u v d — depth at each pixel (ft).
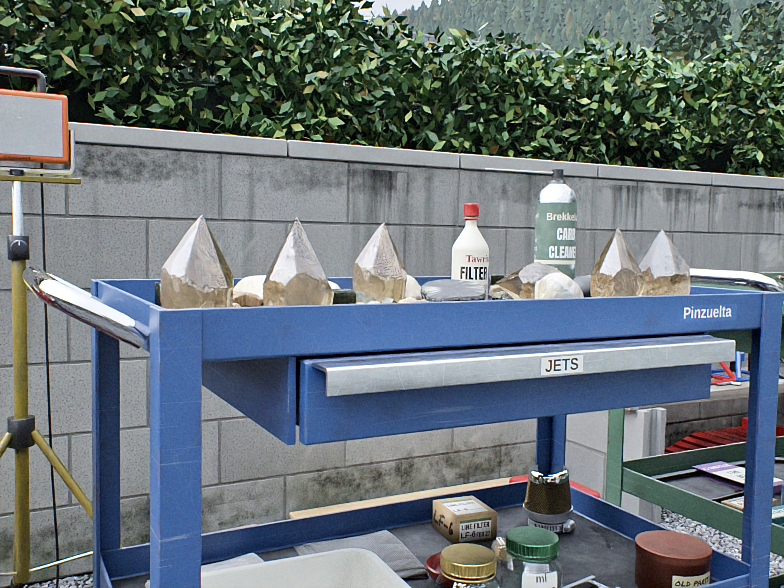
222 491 7.394
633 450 8.200
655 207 9.781
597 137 14.933
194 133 7.004
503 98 14.342
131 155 6.784
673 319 2.893
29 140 5.187
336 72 12.604
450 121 13.174
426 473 8.464
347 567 3.063
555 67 14.316
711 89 16.098
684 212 10.027
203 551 3.517
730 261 10.503
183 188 7.015
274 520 7.666
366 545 3.699
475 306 2.471
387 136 12.881
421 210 8.194
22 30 11.624
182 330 2.026
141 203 6.854
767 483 3.196
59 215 6.563
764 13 100.155
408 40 12.970
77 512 6.794
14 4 10.984
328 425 2.237
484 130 13.730
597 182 9.305
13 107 5.130
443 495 4.109
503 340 2.533
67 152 5.310
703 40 133.487
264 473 7.581
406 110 13.587
